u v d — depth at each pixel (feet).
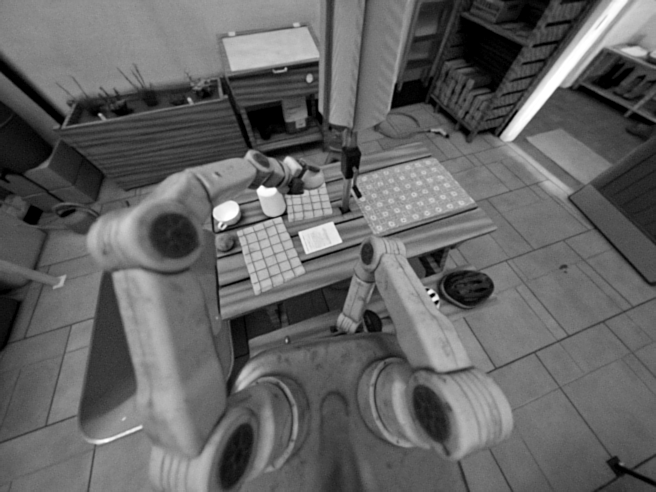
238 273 3.041
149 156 6.511
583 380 4.312
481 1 6.849
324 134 7.424
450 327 1.245
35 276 5.081
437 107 9.013
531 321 4.890
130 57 5.684
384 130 8.550
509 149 7.916
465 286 3.452
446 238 3.274
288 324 3.694
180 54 5.939
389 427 1.303
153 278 0.801
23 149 5.435
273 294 2.879
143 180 7.063
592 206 6.117
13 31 4.790
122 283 0.826
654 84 8.760
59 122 6.084
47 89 5.679
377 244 1.654
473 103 7.645
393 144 8.178
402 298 1.372
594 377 4.334
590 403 4.125
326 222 3.464
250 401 1.290
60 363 4.623
